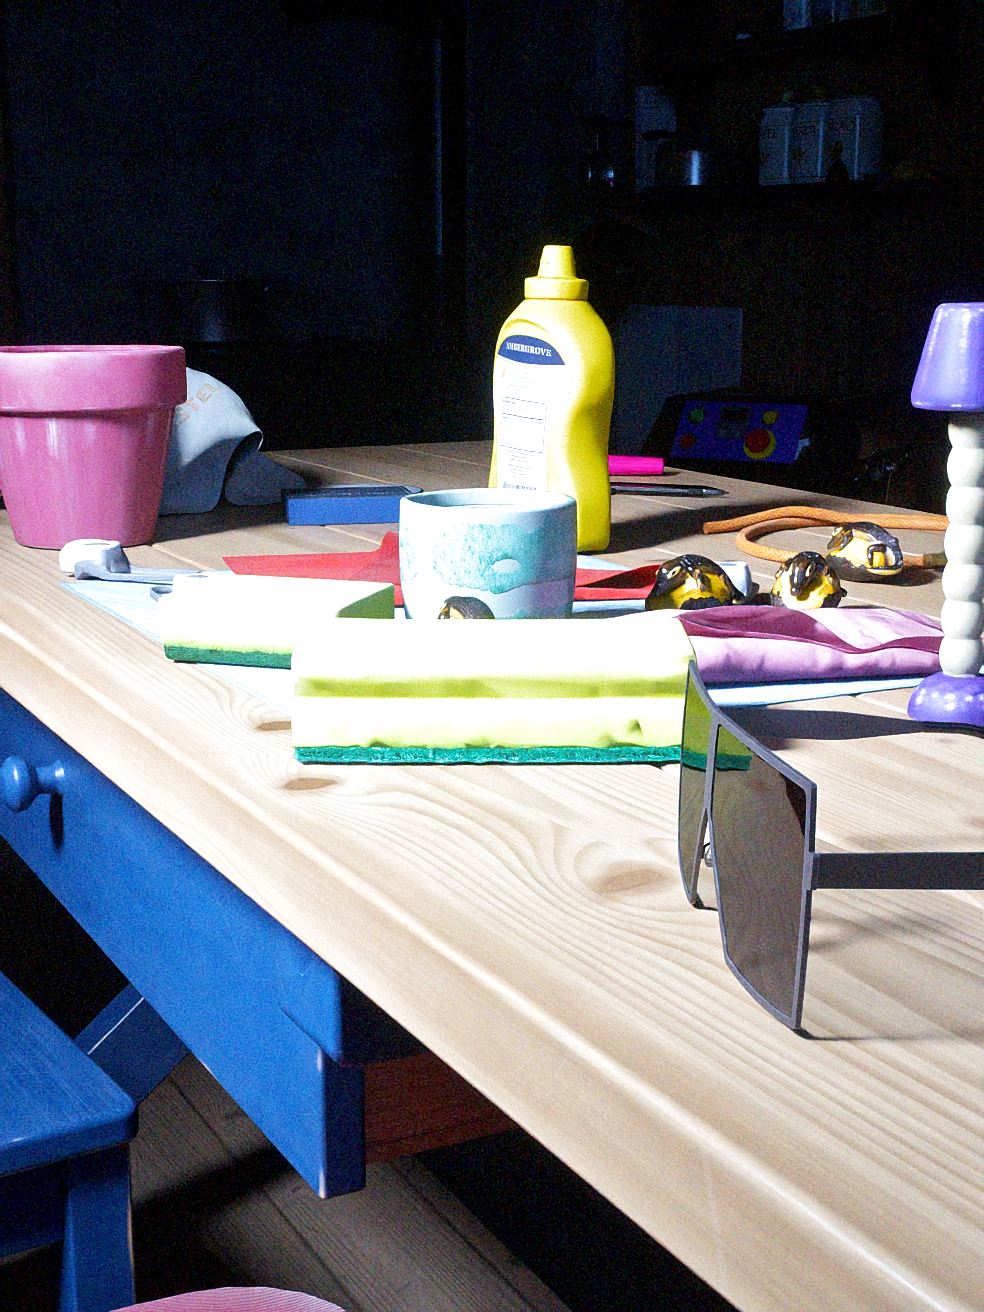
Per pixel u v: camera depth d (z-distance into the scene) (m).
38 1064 1.137
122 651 0.884
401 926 0.528
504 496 0.922
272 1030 0.784
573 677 0.682
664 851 0.585
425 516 0.856
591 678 0.682
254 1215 1.850
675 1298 1.081
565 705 0.685
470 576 0.851
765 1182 0.378
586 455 1.161
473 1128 0.793
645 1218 0.421
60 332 4.434
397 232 4.787
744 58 3.716
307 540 1.237
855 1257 0.352
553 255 1.161
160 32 4.408
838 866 0.431
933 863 0.435
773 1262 0.376
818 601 0.939
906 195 3.367
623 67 4.267
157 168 4.466
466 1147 1.320
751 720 0.574
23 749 1.146
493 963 0.491
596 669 0.681
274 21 4.531
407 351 4.242
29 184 4.334
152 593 1.012
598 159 4.173
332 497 1.308
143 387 1.165
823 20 3.457
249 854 0.639
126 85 4.396
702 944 0.505
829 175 3.365
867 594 1.037
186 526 1.302
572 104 4.353
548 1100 0.458
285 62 4.562
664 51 3.930
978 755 0.699
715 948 0.502
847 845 0.594
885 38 3.382
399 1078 0.771
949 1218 0.361
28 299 4.384
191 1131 2.029
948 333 0.712
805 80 3.704
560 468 1.156
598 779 0.666
